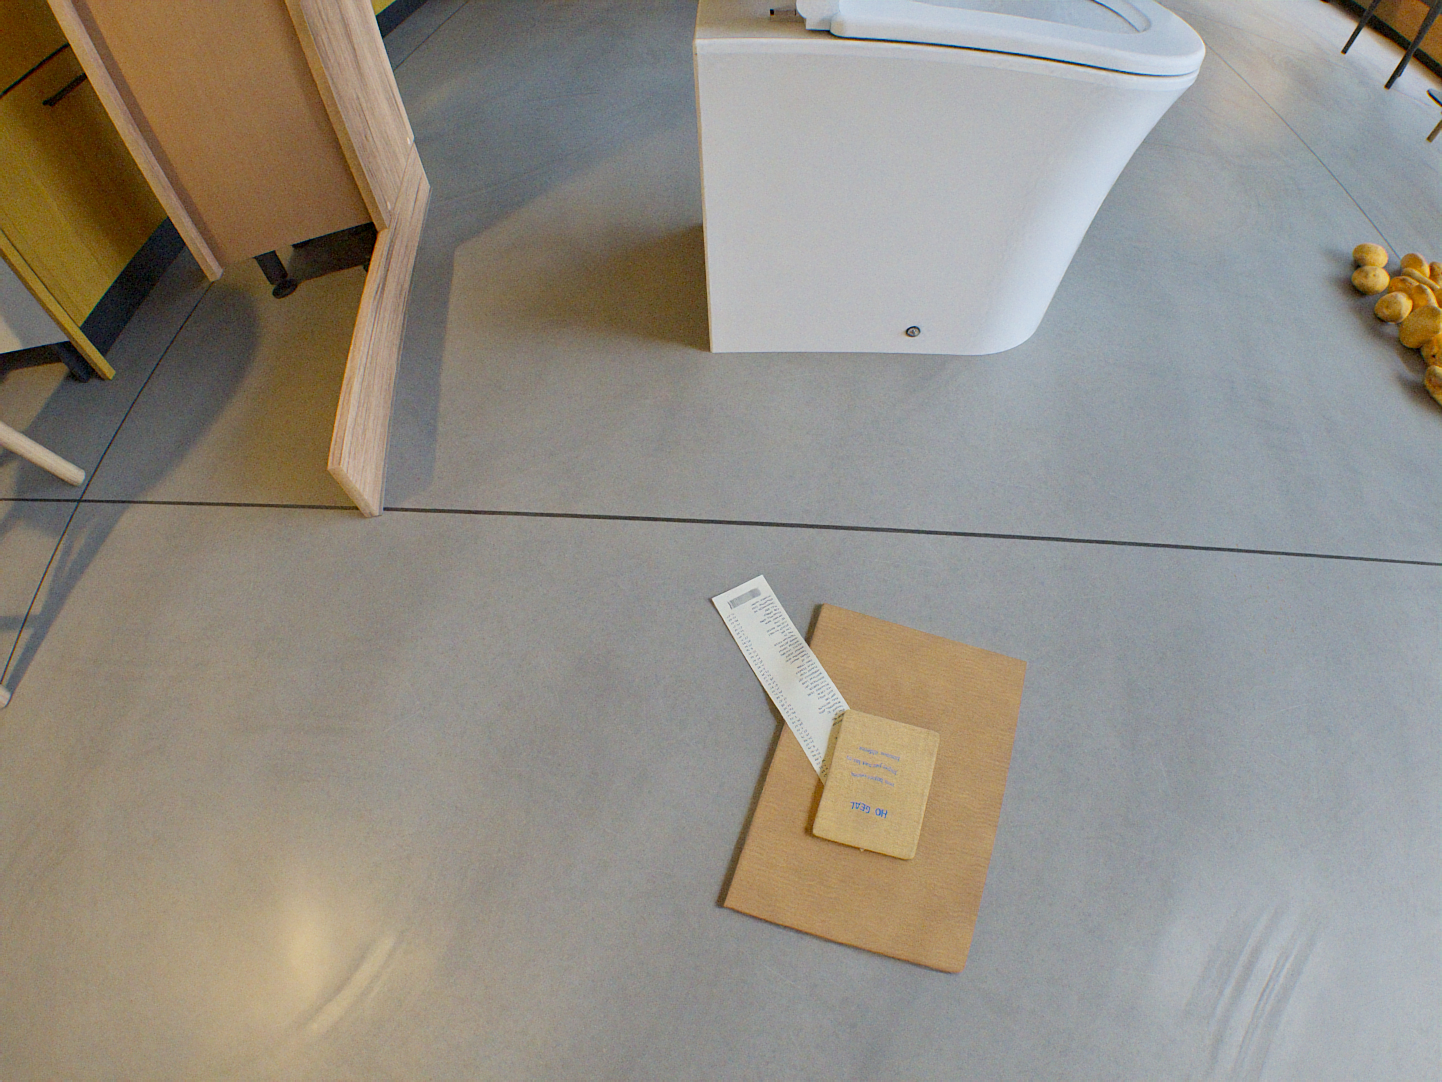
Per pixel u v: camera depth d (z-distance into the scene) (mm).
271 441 773
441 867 540
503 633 651
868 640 649
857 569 690
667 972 505
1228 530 721
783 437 772
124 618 645
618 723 610
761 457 758
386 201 835
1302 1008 461
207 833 536
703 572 687
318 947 495
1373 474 773
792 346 831
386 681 623
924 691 624
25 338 744
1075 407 806
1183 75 502
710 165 599
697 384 811
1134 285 939
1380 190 1256
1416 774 565
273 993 470
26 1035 399
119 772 556
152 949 472
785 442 768
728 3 524
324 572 681
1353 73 1833
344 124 689
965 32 464
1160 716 612
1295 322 927
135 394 828
